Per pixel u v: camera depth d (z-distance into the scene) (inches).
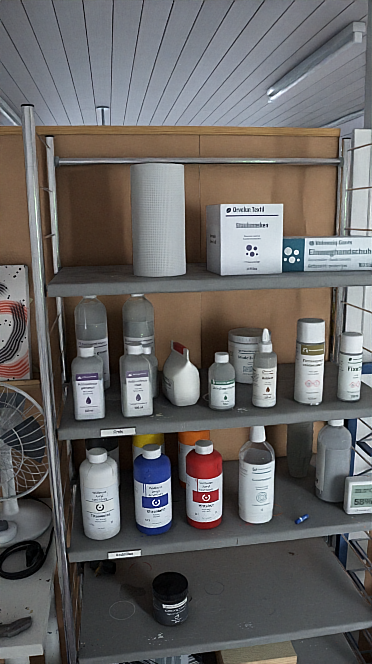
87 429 42.41
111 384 53.43
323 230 57.68
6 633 38.85
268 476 47.74
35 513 54.11
